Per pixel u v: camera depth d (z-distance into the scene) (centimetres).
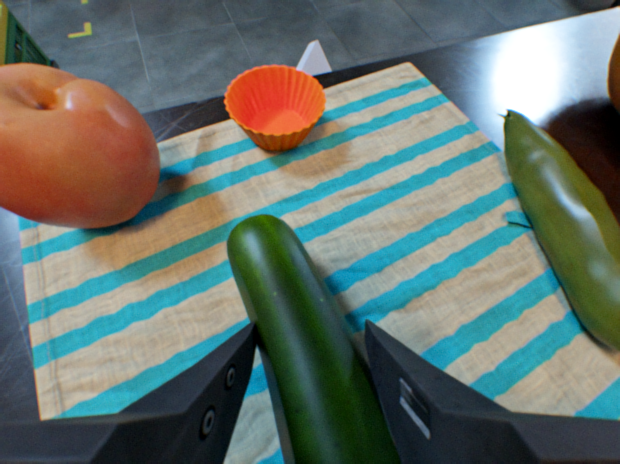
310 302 11.3
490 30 185.8
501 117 22.9
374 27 180.7
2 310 14.6
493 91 24.2
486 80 24.9
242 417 13.0
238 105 19.3
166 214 17.4
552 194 16.2
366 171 19.6
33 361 13.7
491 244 17.6
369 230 17.6
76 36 162.2
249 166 19.3
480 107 23.3
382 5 192.9
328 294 12.2
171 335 14.4
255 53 163.2
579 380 14.4
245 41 167.8
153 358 13.9
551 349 15.0
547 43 27.9
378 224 17.8
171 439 5.9
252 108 20.6
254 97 20.4
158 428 5.5
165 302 15.1
